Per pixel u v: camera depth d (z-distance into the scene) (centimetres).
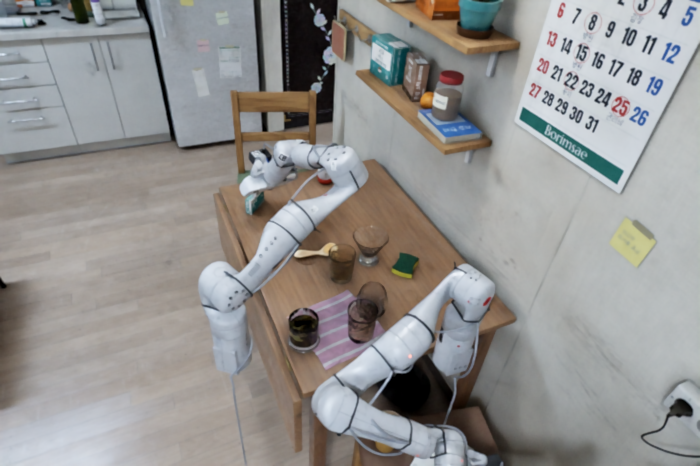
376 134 215.4
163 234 277.3
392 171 209.0
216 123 344.7
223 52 316.5
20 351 212.0
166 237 275.5
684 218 96.6
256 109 233.6
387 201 190.7
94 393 198.7
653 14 92.9
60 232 273.3
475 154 153.2
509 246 147.8
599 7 102.7
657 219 101.8
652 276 105.8
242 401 199.6
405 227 178.6
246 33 315.2
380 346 106.4
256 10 322.7
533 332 146.5
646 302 108.6
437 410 201.9
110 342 218.2
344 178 119.0
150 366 209.9
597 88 107.3
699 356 100.2
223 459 181.1
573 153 117.1
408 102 161.8
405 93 167.2
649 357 111.2
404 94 166.7
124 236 274.0
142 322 227.9
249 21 311.5
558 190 124.9
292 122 385.0
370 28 198.8
